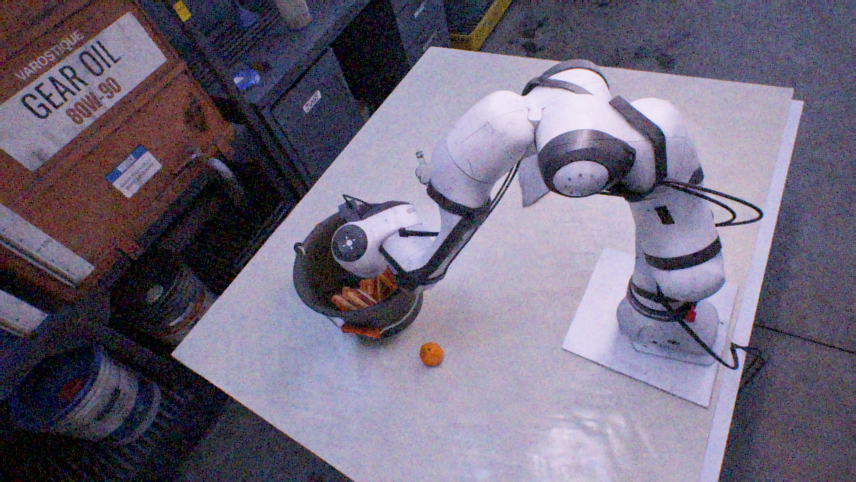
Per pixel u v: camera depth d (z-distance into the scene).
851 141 2.143
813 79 2.412
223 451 1.935
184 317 1.811
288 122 1.984
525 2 3.485
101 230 1.425
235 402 2.055
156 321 1.755
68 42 1.235
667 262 0.745
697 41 2.789
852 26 2.574
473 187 0.701
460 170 0.682
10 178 1.203
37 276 1.311
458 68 1.864
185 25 1.470
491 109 0.628
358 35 2.665
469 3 3.147
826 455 1.483
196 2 2.178
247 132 1.802
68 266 1.355
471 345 1.153
